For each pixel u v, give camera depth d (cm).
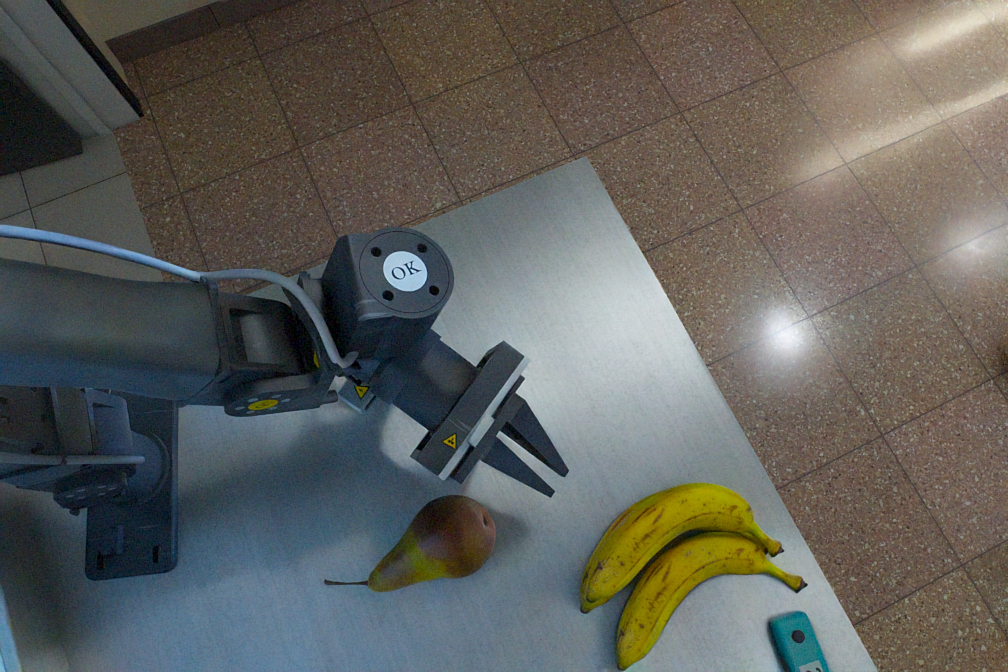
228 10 182.1
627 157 175.4
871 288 165.3
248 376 40.4
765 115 179.6
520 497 61.8
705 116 179.3
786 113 179.8
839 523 148.8
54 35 147.1
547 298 67.5
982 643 141.7
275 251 166.9
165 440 62.0
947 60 185.4
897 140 177.7
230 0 179.7
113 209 169.9
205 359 37.7
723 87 182.0
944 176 174.7
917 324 162.7
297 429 63.4
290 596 59.1
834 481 151.5
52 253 166.3
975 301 164.5
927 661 140.6
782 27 188.1
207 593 59.1
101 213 169.6
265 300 42.7
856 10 190.1
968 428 155.3
